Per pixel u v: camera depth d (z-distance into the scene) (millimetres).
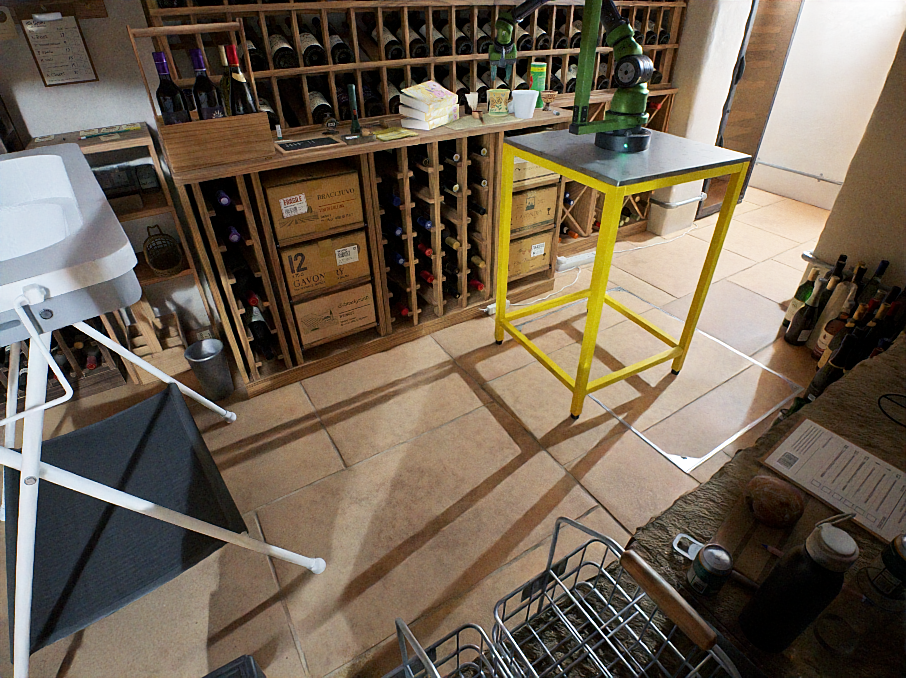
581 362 1568
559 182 2138
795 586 597
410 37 1808
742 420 1688
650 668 676
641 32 2364
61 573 991
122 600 955
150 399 1448
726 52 2497
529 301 2384
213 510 1117
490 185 1940
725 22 2385
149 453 1277
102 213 708
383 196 1752
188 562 1021
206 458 1229
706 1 2322
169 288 2067
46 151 1066
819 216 3302
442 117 1775
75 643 1101
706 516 877
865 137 1959
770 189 3718
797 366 1934
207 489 1166
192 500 1146
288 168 1646
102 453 1284
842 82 3082
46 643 871
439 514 1400
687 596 757
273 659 1082
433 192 1824
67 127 1612
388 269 1882
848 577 770
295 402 1804
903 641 683
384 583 1232
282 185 1517
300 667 1068
